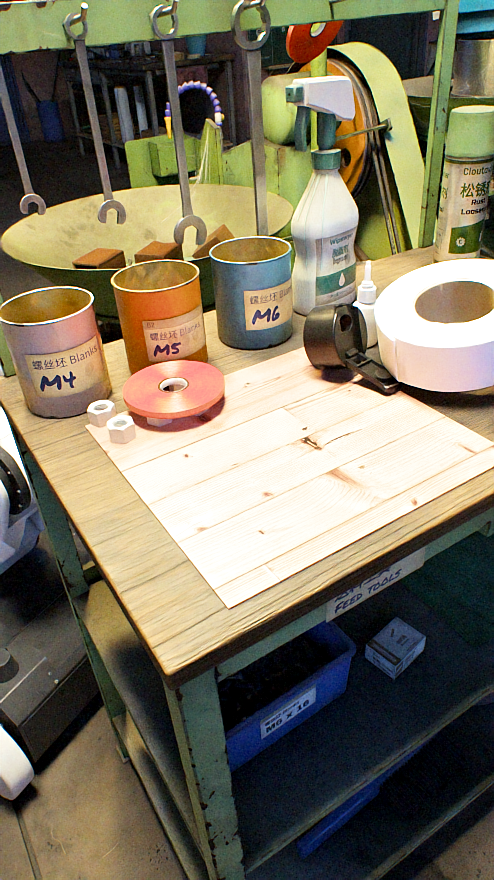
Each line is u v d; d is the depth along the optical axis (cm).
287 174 181.0
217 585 43.0
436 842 100.1
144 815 106.7
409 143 186.1
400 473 51.6
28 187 60.3
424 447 54.3
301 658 74.5
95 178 546.8
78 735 119.5
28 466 75.4
